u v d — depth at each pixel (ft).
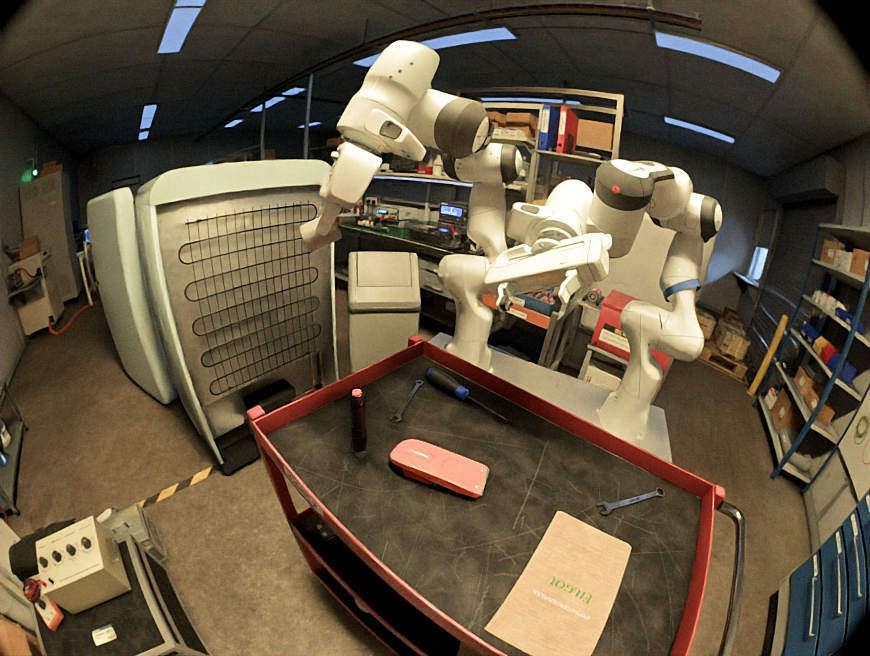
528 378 3.511
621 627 0.790
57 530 1.553
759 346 8.919
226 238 3.099
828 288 3.998
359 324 5.056
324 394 1.931
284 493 1.970
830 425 2.855
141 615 1.395
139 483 3.500
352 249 12.346
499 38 7.510
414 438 1.794
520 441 1.819
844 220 2.731
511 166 2.353
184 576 2.558
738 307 13.557
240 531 3.385
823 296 3.516
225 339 3.536
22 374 4.415
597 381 5.675
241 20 5.561
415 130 1.412
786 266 7.291
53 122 5.738
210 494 3.764
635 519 1.284
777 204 8.394
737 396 6.913
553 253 1.409
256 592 2.703
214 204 2.819
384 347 5.353
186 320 3.025
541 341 6.943
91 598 1.136
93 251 4.024
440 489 1.492
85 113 7.303
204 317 3.208
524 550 1.194
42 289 5.895
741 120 5.983
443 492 1.477
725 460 4.697
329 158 35.653
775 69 2.020
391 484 1.497
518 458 1.698
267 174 3.109
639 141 15.105
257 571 2.952
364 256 5.048
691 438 5.424
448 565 1.132
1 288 3.875
